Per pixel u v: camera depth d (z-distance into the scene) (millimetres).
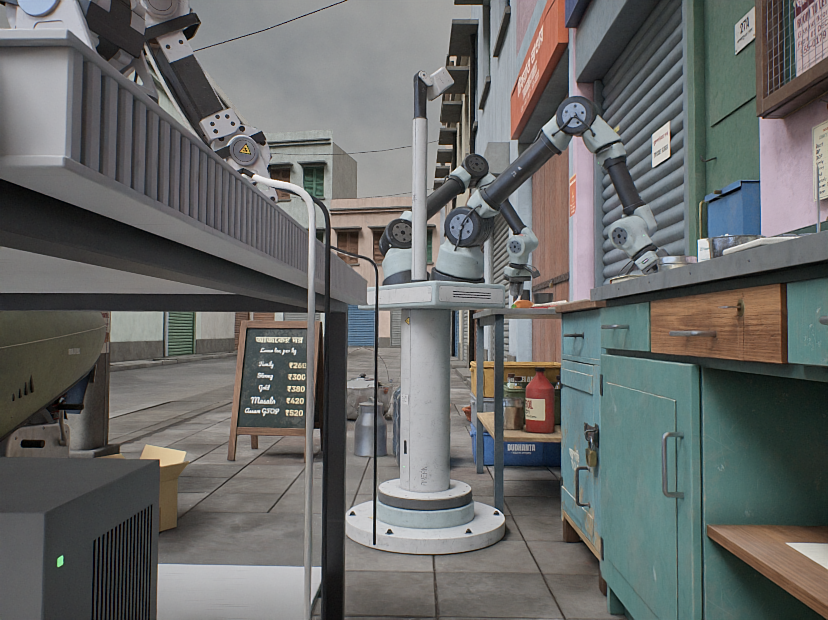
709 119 2490
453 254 2146
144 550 857
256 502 2661
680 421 1150
